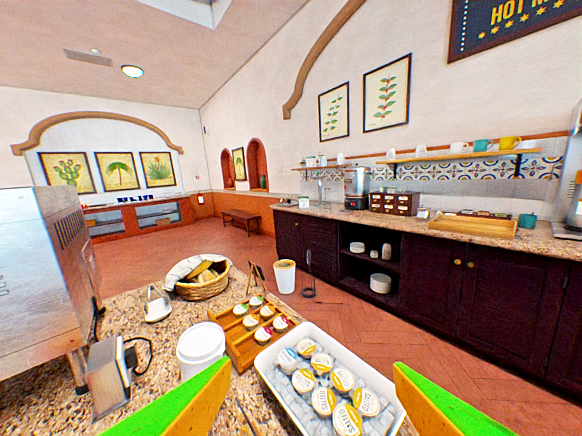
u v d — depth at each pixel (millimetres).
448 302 1463
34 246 403
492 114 1562
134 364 495
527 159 1463
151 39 3110
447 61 1685
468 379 1295
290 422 401
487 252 1248
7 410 464
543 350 1142
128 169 5572
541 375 1167
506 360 1290
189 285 791
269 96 3609
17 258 391
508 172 1546
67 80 4107
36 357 423
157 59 3634
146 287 956
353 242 2237
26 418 445
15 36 2837
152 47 3297
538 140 1409
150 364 553
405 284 1683
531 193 1478
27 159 4468
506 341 1259
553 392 1190
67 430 417
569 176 1223
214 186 6690
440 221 1587
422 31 1794
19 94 4240
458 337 1456
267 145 3937
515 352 1236
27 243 397
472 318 1377
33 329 415
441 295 1492
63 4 2401
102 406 439
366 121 2333
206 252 3825
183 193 6538
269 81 3532
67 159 4831
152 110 5693
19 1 2320
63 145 4779
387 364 1432
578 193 1111
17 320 400
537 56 1355
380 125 2221
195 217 6764
